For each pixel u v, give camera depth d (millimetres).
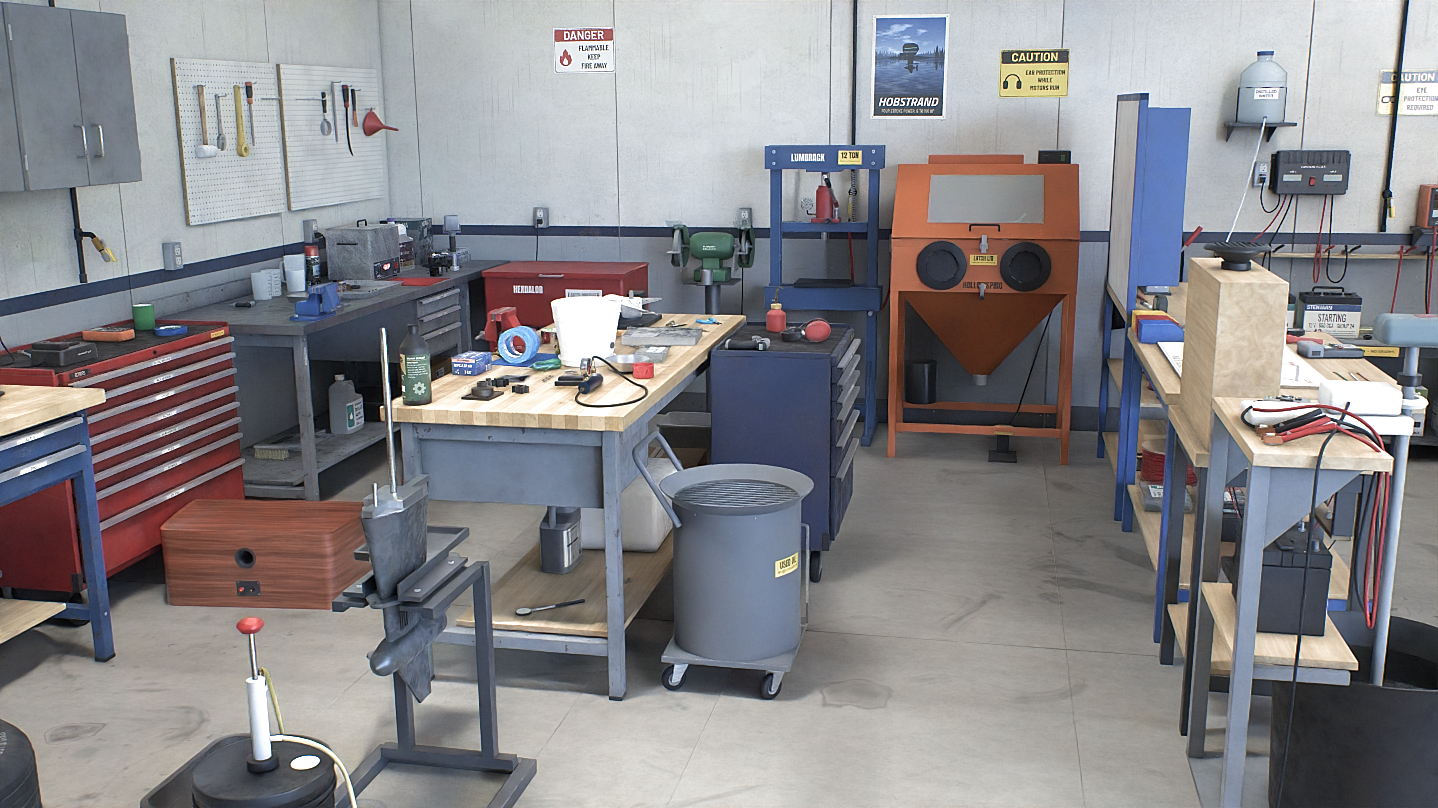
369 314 6569
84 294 5207
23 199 4861
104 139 4822
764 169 7299
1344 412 2982
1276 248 6716
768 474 4235
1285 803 3228
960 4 6896
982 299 6403
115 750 3712
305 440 5551
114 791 3487
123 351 4775
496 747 3513
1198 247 6911
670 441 5883
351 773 3489
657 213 7481
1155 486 5288
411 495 3140
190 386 5031
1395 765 3012
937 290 6501
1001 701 3964
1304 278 6836
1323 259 6796
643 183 7460
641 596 4295
